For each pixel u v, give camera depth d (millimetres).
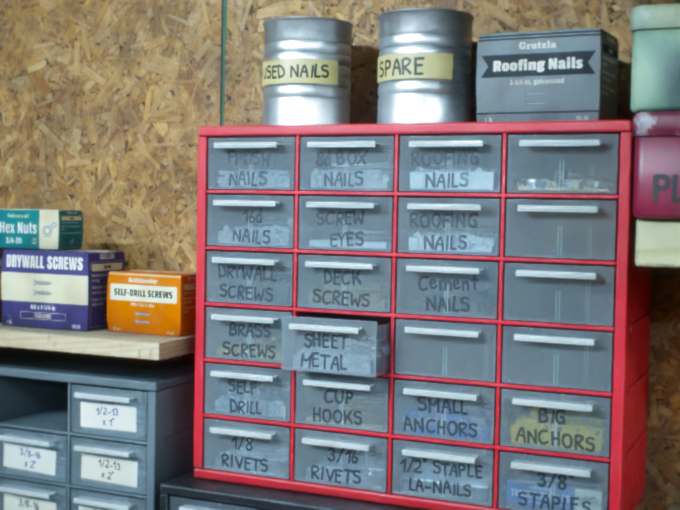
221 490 1131
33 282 1261
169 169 1372
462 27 1099
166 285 1207
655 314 1134
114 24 1400
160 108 1375
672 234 831
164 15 1368
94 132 1418
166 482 1159
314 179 1116
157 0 1372
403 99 1094
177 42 1362
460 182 1055
